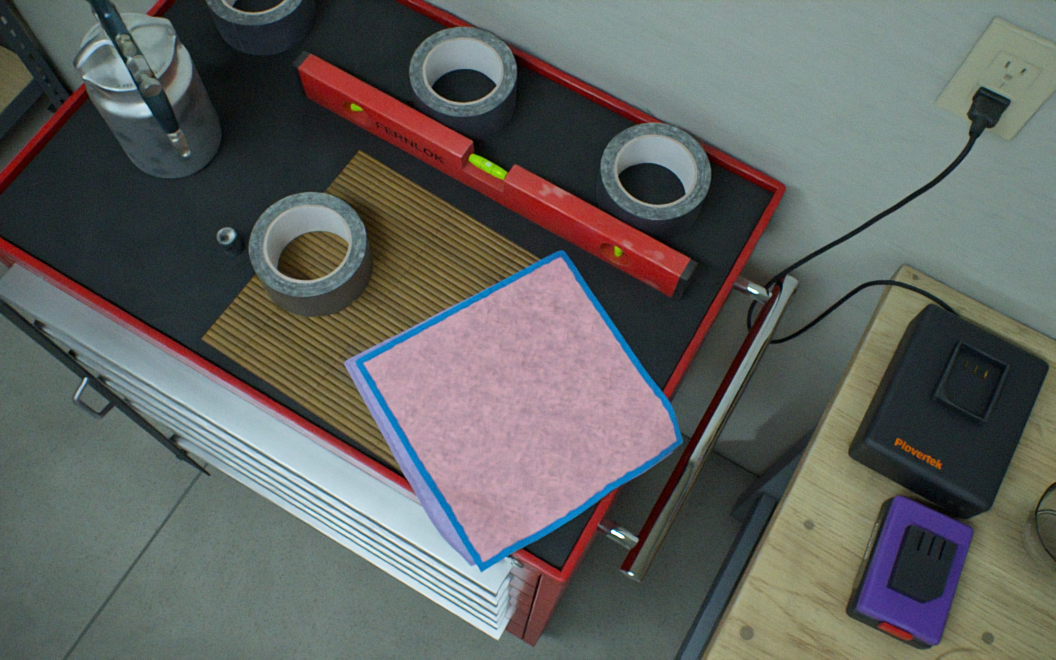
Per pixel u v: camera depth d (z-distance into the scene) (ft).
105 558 5.947
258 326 3.154
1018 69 2.573
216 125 3.323
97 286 3.197
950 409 3.142
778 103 3.213
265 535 6.029
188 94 3.045
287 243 3.257
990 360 3.189
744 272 4.234
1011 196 3.009
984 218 3.155
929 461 3.084
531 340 3.164
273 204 3.127
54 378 6.337
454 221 3.312
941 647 3.075
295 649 5.799
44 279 3.307
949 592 2.992
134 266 3.227
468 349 3.139
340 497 3.085
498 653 5.831
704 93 3.369
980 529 3.211
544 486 3.002
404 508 3.080
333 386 3.092
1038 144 2.781
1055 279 3.220
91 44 2.830
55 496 6.069
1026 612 3.122
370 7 3.627
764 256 4.041
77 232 3.263
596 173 3.410
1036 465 3.295
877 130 3.076
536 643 5.393
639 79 3.494
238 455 3.742
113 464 6.152
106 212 3.293
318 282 3.037
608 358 3.157
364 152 3.408
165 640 5.792
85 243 3.250
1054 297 3.298
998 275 3.356
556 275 3.240
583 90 3.499
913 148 3.058
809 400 4.954
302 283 3.034
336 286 3.034
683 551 6.081
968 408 3.151
